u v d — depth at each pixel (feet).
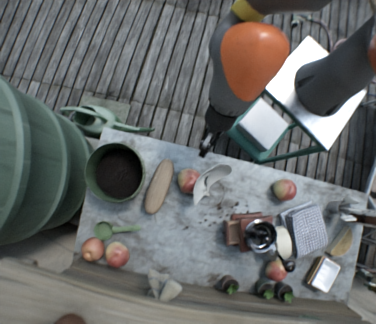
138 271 2.420
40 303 1.105
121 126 4.494
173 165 2.314
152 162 2.543
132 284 2.115
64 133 2.363
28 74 5.317
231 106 1.501
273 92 2.625
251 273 2.510
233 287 2.277
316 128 2.629
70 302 1.120
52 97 5.310
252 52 1.156
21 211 1.656
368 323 2.122
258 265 2.524
